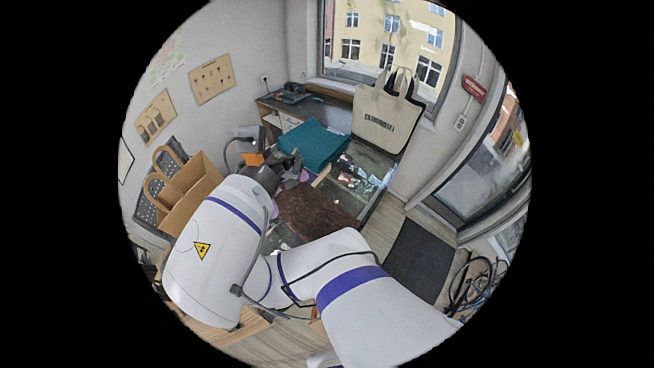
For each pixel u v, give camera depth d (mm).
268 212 166
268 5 411
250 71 991
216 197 114
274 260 165
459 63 290
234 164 1545
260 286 105
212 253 71
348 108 1077
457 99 481
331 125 897
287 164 269
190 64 395
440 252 1030
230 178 149
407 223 1330
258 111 1425
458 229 1125
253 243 118
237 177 152
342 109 1058
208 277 53
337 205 519
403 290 72
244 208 127
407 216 1392
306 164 606
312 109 1045
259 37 738
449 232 1176
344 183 577
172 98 440
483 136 491
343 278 106
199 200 238
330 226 467
